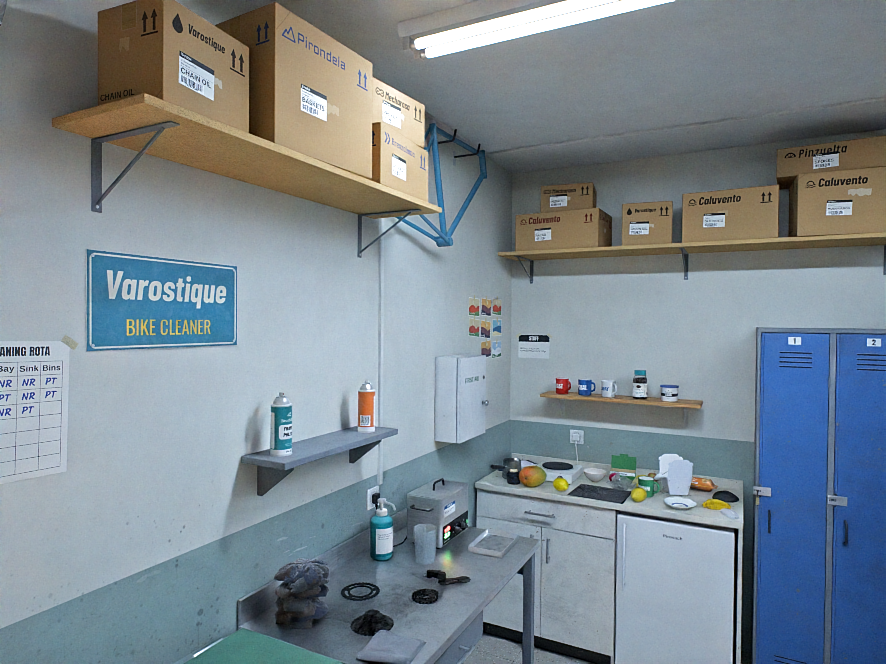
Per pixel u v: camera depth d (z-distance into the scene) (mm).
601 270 3527
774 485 2718
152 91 1210
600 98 2511
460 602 1914
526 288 3751
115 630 1415
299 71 1516
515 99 2530
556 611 3079
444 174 2931
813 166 2745
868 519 2551
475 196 3272
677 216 3323
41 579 1264
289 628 1744
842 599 2599
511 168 3667
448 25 1815
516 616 3185
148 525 1491
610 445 3511
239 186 1743
